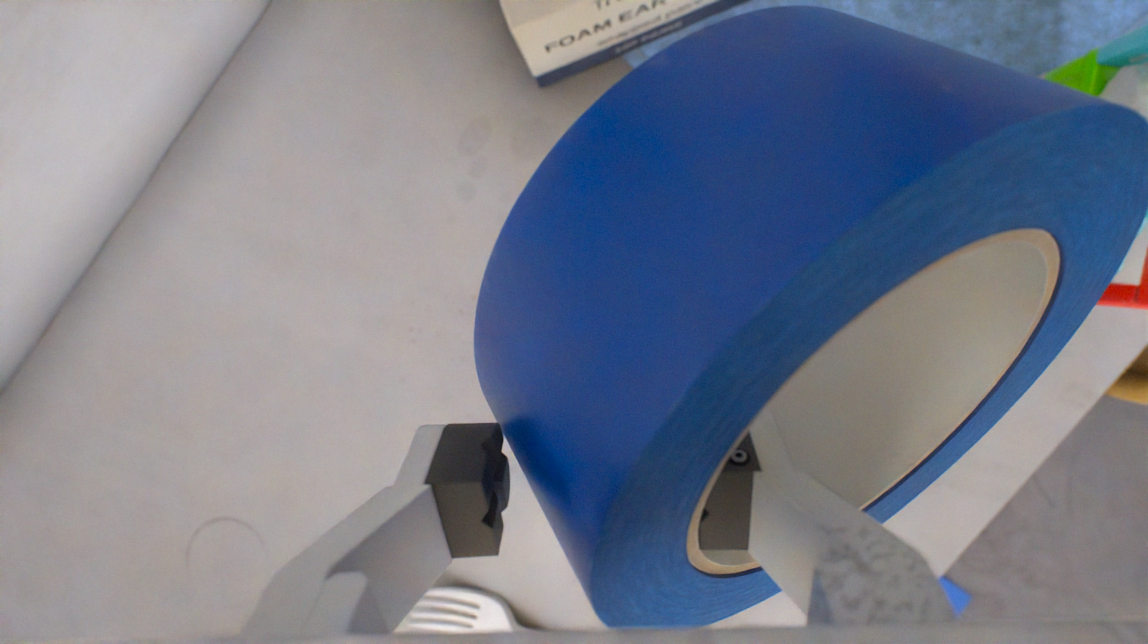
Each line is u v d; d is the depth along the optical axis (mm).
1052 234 89
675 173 78
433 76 426
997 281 114
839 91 75
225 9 415
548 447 88
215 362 450
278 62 439
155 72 402
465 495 96
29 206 391
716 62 87
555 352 85
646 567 93
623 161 85
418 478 96
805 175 68
